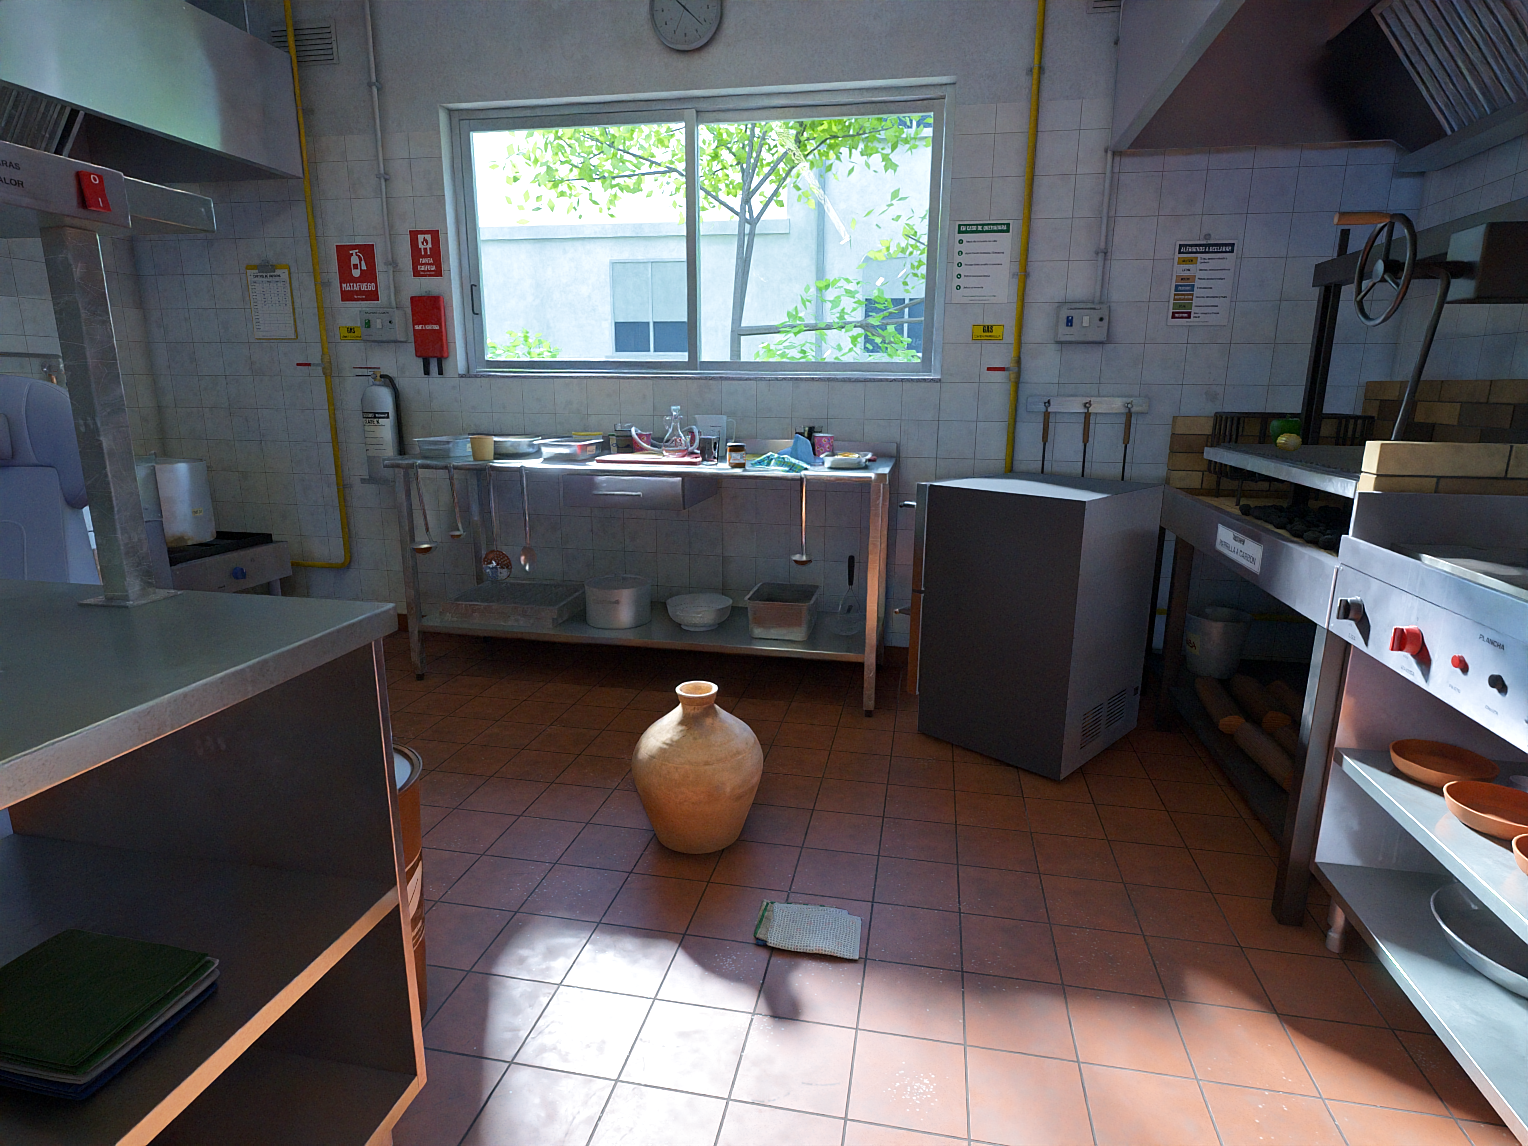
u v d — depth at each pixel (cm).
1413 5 233.5
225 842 119.7
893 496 341.8
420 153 347.1
